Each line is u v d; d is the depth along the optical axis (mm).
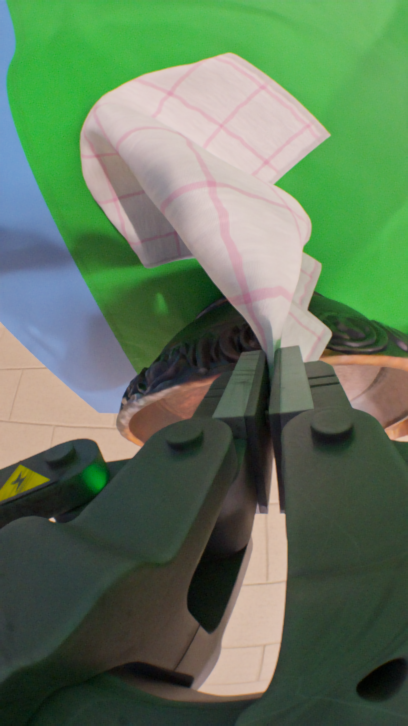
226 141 117
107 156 111
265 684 238
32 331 277
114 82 82
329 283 214
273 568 484
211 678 294
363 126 94
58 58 51
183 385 133
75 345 304
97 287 221
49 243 176
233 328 139
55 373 372
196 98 93
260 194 76
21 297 226
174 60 73
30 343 299
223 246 63
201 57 71
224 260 64
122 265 201
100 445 679
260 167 131
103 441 685
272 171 132
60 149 114
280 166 129
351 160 117
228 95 92
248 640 379
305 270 141
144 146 69
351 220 156
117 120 71
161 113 99
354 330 119
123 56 66
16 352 879
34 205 146
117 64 70
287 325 104
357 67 50
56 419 728
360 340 115
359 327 124
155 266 191
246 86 86
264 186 85
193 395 286
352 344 114
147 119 72
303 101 90
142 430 255
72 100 86
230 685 260
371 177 124
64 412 738
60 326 270
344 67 56
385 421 242
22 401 768
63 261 194
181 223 70
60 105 87
